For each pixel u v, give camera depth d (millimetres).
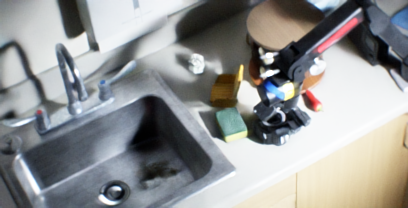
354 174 2465
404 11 2557
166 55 2507
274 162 2183
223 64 2459
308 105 2317
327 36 1984
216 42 2530
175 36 2535
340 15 1996
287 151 2205
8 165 2243
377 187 2603
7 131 2337
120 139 2442
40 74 2346
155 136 2501
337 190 2470
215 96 2358
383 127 2385
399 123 2422
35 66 2332
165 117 2418
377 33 2054
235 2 2583
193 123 2298
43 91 2382
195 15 2524
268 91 2015
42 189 2388
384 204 2710
